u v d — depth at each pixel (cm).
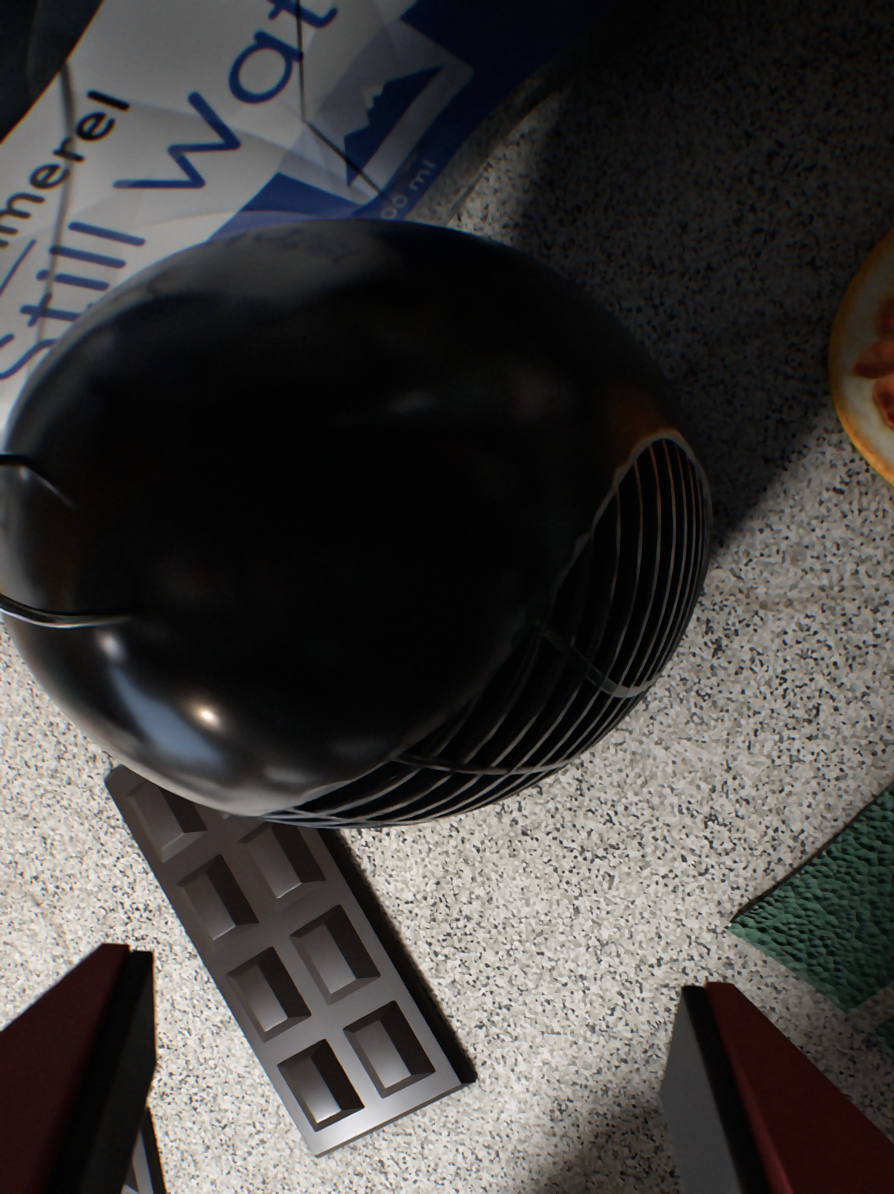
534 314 20.1
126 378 17.0
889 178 27.8
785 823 32.3
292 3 21.7
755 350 29.9
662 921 34.2
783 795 32.1
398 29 24.0
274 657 17.8
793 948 32.4
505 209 31.4
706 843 33.2
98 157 22.0
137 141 22.1
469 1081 37.4
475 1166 38.2
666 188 29.8
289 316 17.5
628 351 22.4
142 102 21.3
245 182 25.1
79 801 41.1
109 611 16.6
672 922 34.1
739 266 29.6
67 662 18.2
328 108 24.8
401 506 17.8
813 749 31.6
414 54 25.0
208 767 19.5
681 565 23.6
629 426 21.2
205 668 17.8
